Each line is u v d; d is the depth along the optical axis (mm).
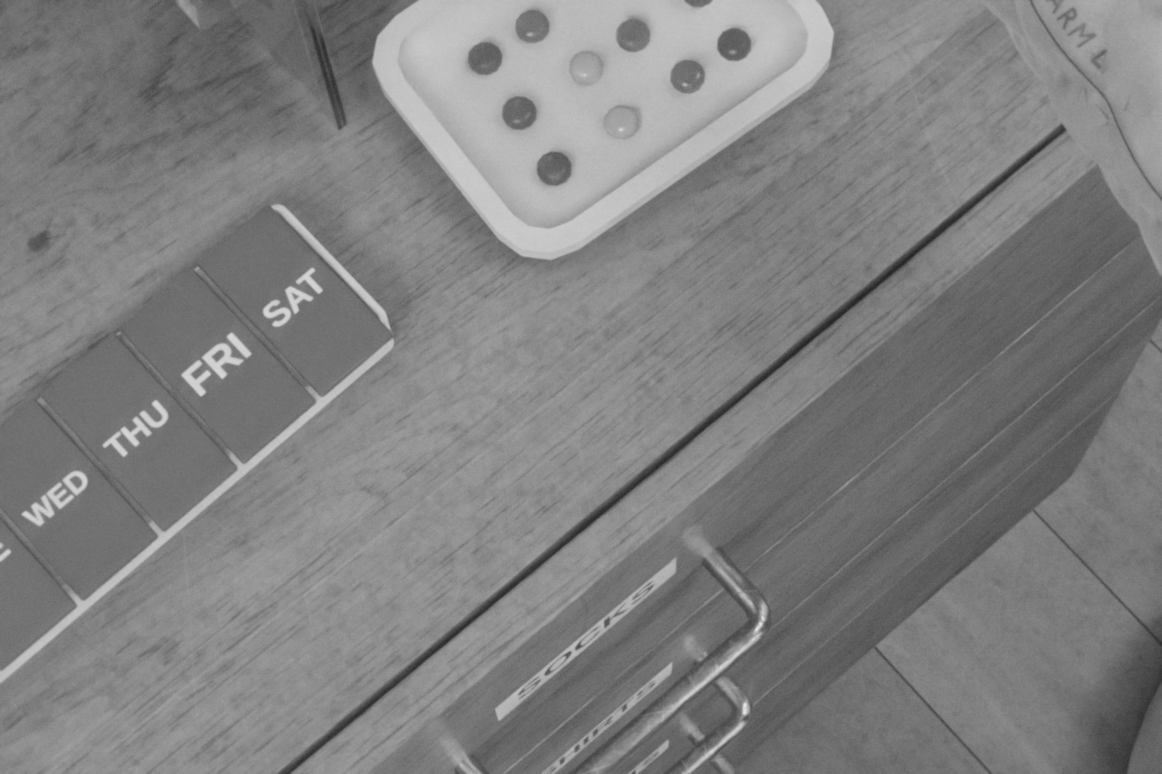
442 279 928
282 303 891
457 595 891
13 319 927
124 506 869
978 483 1391
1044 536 1778
